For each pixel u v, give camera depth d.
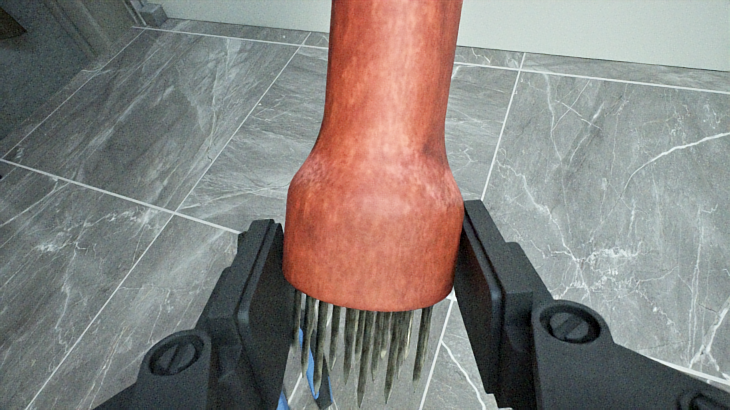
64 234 0.461
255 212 0.438
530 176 0.411
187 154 0.508
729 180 0.375
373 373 0.106
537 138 0.438
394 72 0.086
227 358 0.079
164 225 0.447
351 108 0.089
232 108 0.548
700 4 0.412
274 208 0.437
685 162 0.393
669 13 0.429
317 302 0.367
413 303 0.089
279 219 0.427
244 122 0.527
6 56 1.420
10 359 0.380
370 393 0.316
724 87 0.440
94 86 0.632
